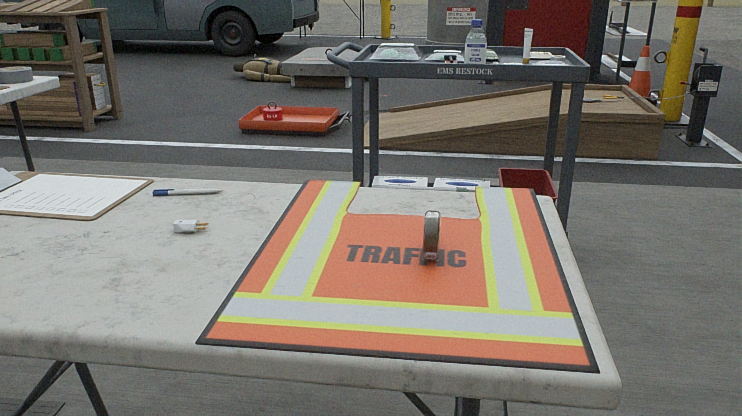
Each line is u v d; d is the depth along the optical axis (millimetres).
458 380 698
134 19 8213
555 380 682
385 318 788
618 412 1698
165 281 886
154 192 1208
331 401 1742
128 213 1128
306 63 5994
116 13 8216
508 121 3920
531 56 2395
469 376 695
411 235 1029
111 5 8184
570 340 741
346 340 742
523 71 2054
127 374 1858
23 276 901
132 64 7630
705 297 2282
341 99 5635
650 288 2346
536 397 692
